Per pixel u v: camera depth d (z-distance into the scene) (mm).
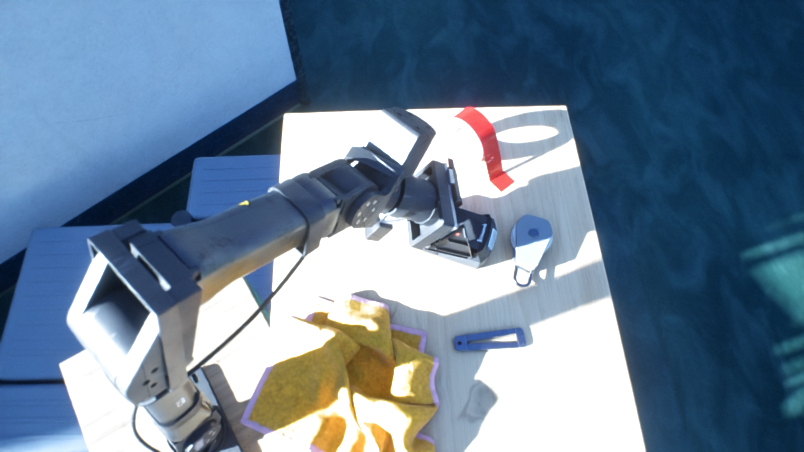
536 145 855
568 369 695
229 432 724
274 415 665
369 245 775
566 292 743
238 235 431
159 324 356
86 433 731
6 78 1353
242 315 809
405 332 714
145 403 452
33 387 1398
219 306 815
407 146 562
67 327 1470
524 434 659
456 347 703
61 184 1774
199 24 1674
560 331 718
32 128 1528
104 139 1761
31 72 1391
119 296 411
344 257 766
